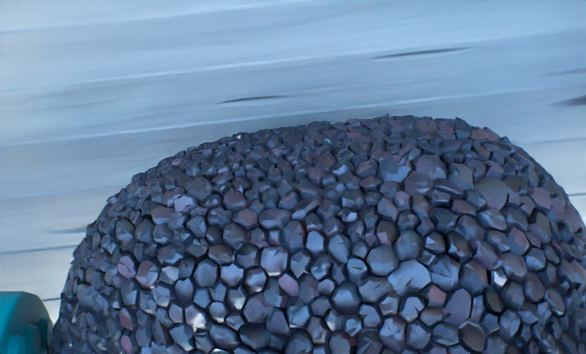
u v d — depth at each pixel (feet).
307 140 0.291
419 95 0.328
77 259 0.293
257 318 0.266
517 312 0.259
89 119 0.320
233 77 0.315
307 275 0.264
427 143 0.278
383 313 0.255
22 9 0.295
